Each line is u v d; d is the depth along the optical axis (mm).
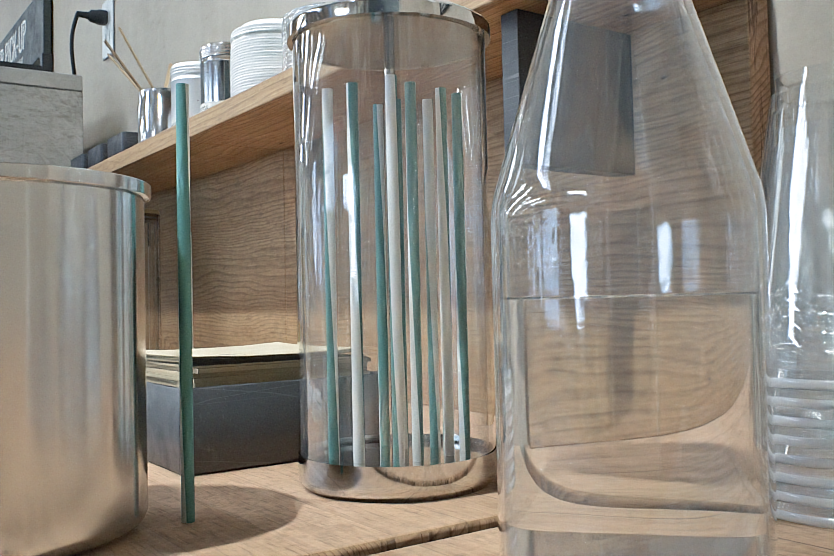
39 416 325
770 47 554
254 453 520
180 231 395
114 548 353
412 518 392
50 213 331
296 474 498
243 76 875
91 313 343
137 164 1125
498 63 681
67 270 335
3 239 320
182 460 392
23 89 1543
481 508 408
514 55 553
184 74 1064
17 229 323
